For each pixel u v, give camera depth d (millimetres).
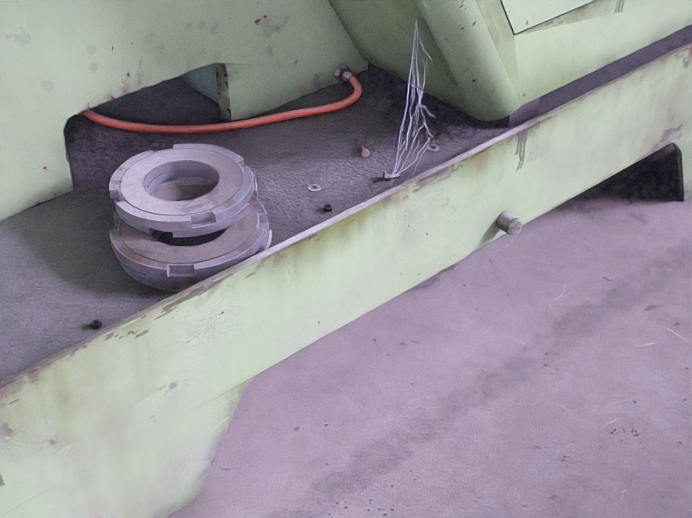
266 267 1187
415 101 1522
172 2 1314
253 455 1353
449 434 1379
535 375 1464
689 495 1299
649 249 1686
